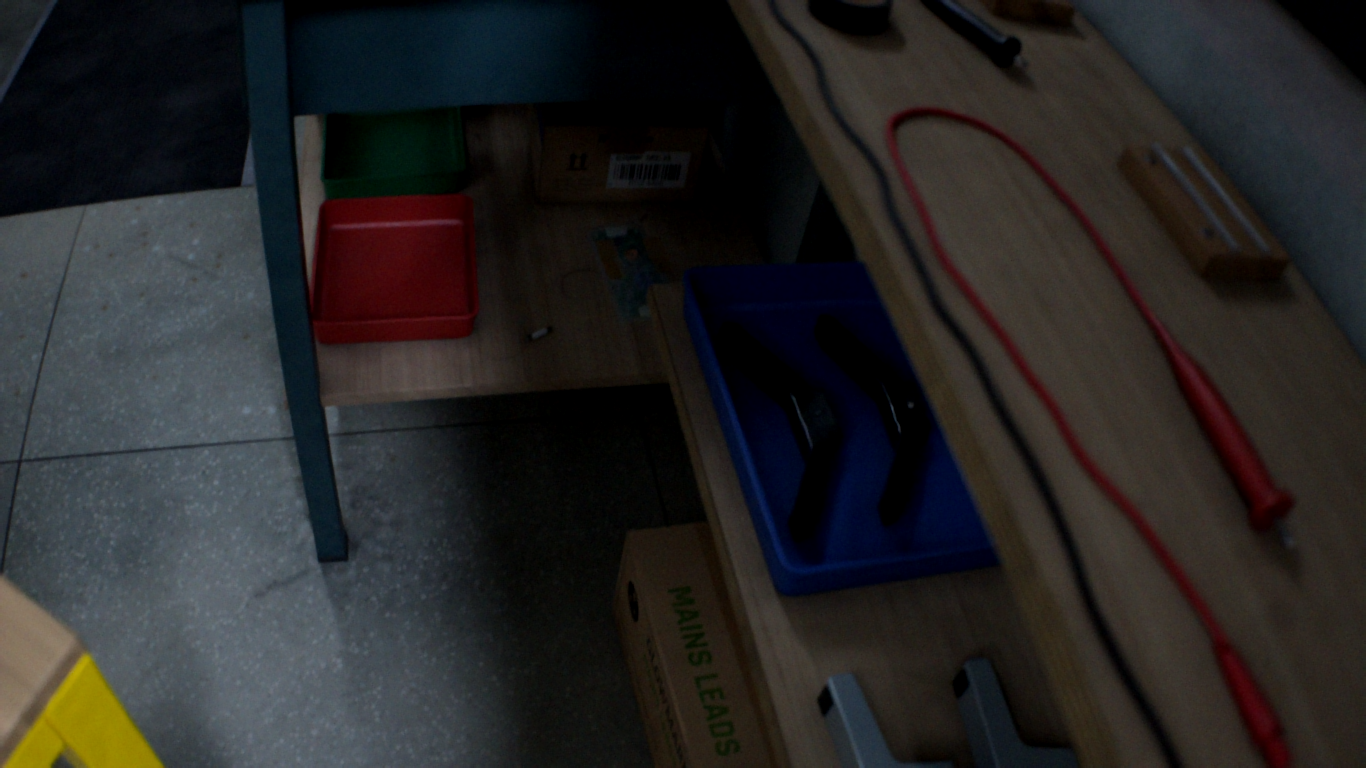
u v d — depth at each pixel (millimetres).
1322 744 319
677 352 892
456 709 1180
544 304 1188
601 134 1237
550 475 1415
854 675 726
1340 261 482
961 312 426
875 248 453
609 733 1197
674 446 1483
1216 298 474
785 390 852
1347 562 378
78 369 1378
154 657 1133
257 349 1463
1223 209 501
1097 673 325
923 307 423
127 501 1259
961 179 491
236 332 1477
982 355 412
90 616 1144
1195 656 336
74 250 1529
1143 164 512
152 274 1523
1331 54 460
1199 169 519
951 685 732
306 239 1195
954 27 605
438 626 1243
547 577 1315
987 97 552
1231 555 368
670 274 1255
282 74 750
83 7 2040
